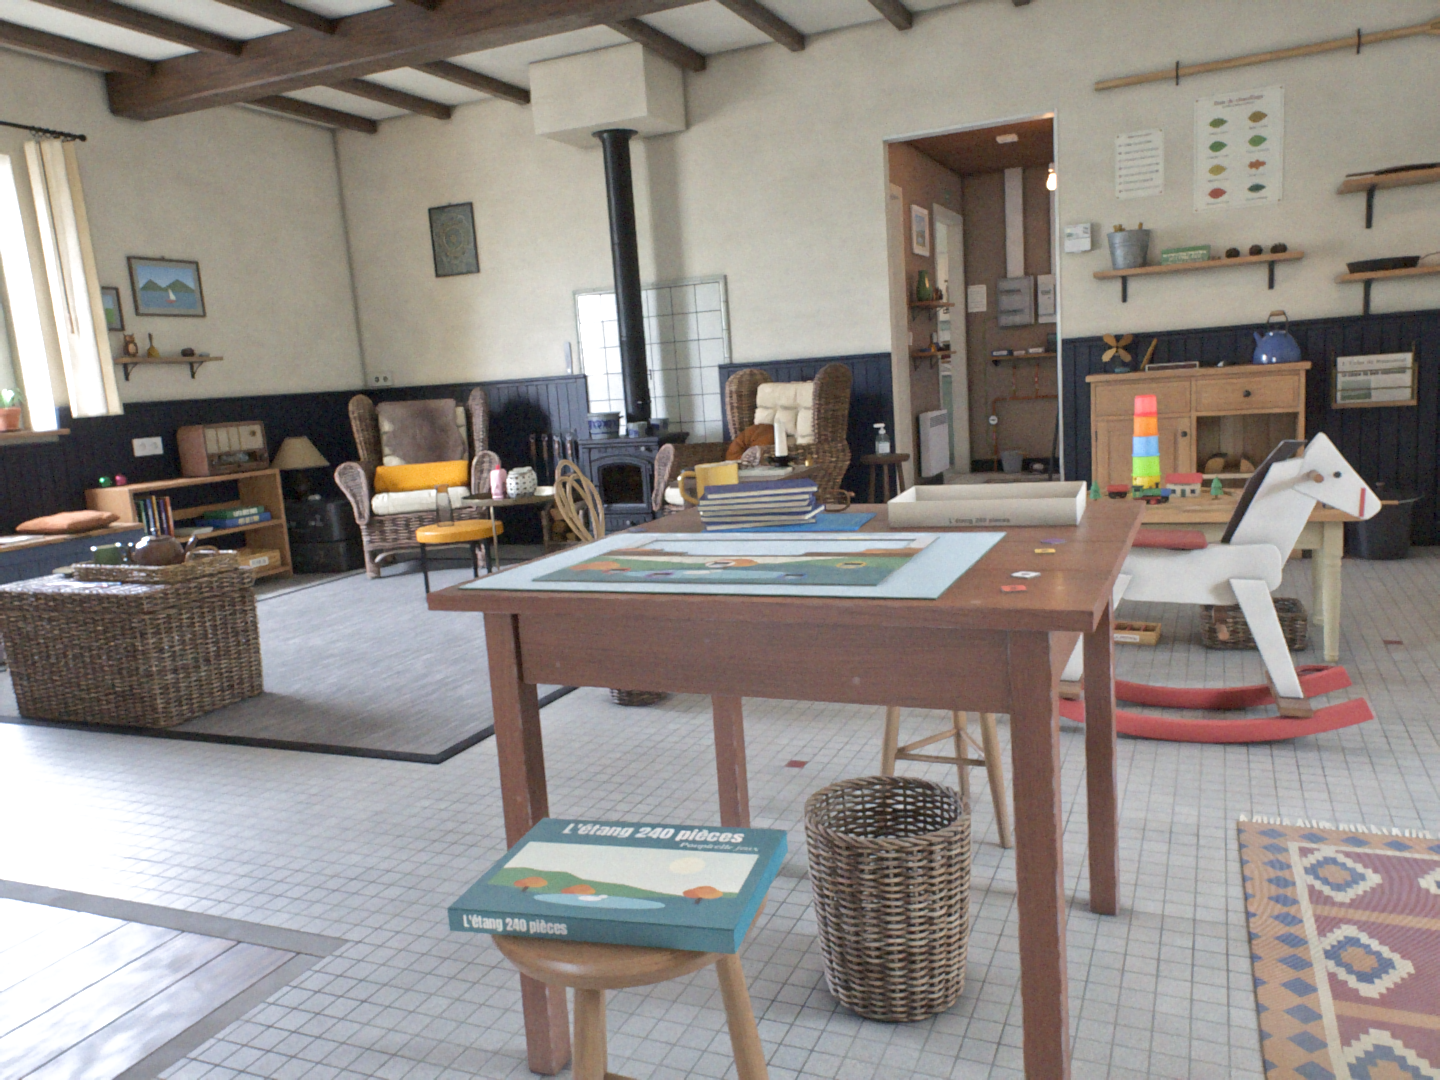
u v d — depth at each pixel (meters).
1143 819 2.297
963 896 1.653
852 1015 1.680
